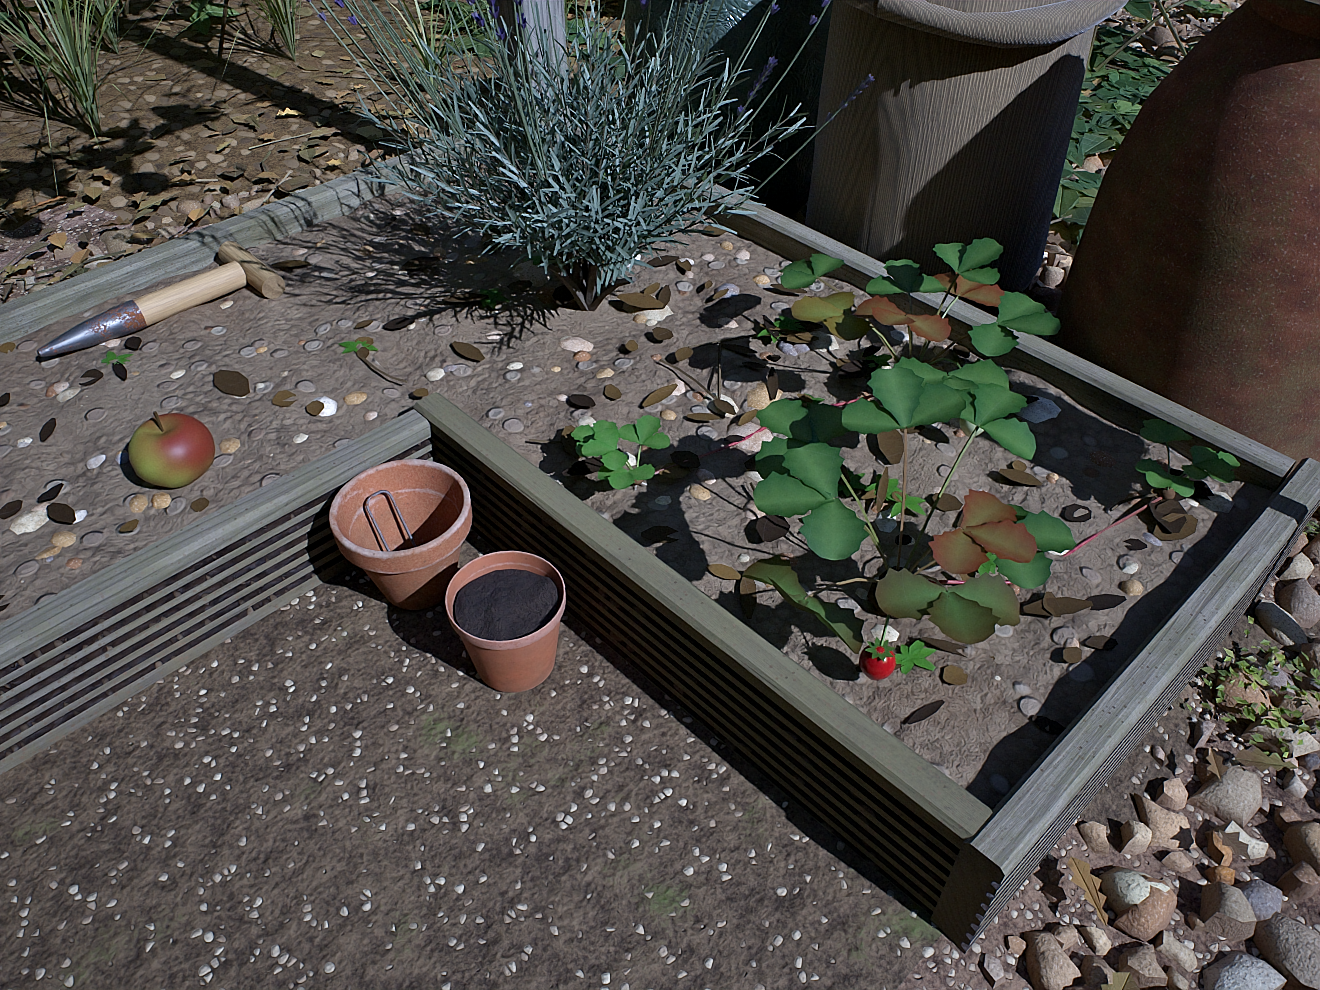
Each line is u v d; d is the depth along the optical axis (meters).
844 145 1.055
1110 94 1.595
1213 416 0.877
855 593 0.756
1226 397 0.861
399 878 0.667
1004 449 0.863
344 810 0.703
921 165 1.002
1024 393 0.928
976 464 0.857
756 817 0.700
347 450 0.827
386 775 0.724
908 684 0.683
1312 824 0.691
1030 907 0.661
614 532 0.750
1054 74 0.949
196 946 0.633
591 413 0.903
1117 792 0.722
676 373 0.953
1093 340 0.934
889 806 0.619
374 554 0.750
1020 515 0.717
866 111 1.010
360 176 1.184
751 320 1.016
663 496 0.826
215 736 0.747
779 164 1.243
